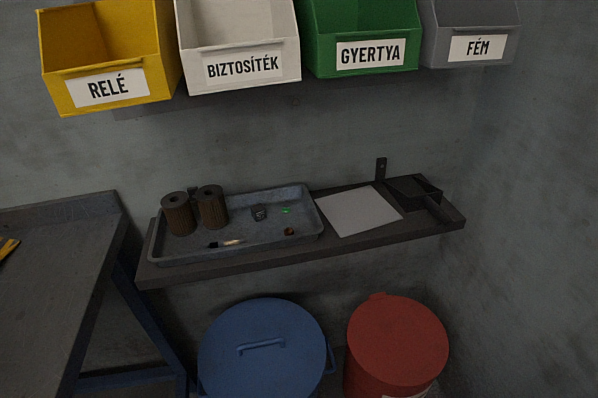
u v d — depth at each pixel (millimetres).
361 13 556
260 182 768
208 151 696
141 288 595
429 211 696
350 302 1138
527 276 671
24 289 536
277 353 813
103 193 686
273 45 369
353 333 930
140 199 730
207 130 667
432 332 907
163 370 1076
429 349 863
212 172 727
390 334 916
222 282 946
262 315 916
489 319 821
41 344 442
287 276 985
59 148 620
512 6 414
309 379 750
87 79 347
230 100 638
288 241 623
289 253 622
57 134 603
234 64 373
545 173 588
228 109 650
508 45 422
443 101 734
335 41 380
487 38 410
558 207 569
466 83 717
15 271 576
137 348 1069
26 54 510
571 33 482
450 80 705
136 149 658
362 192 764
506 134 674
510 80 633
